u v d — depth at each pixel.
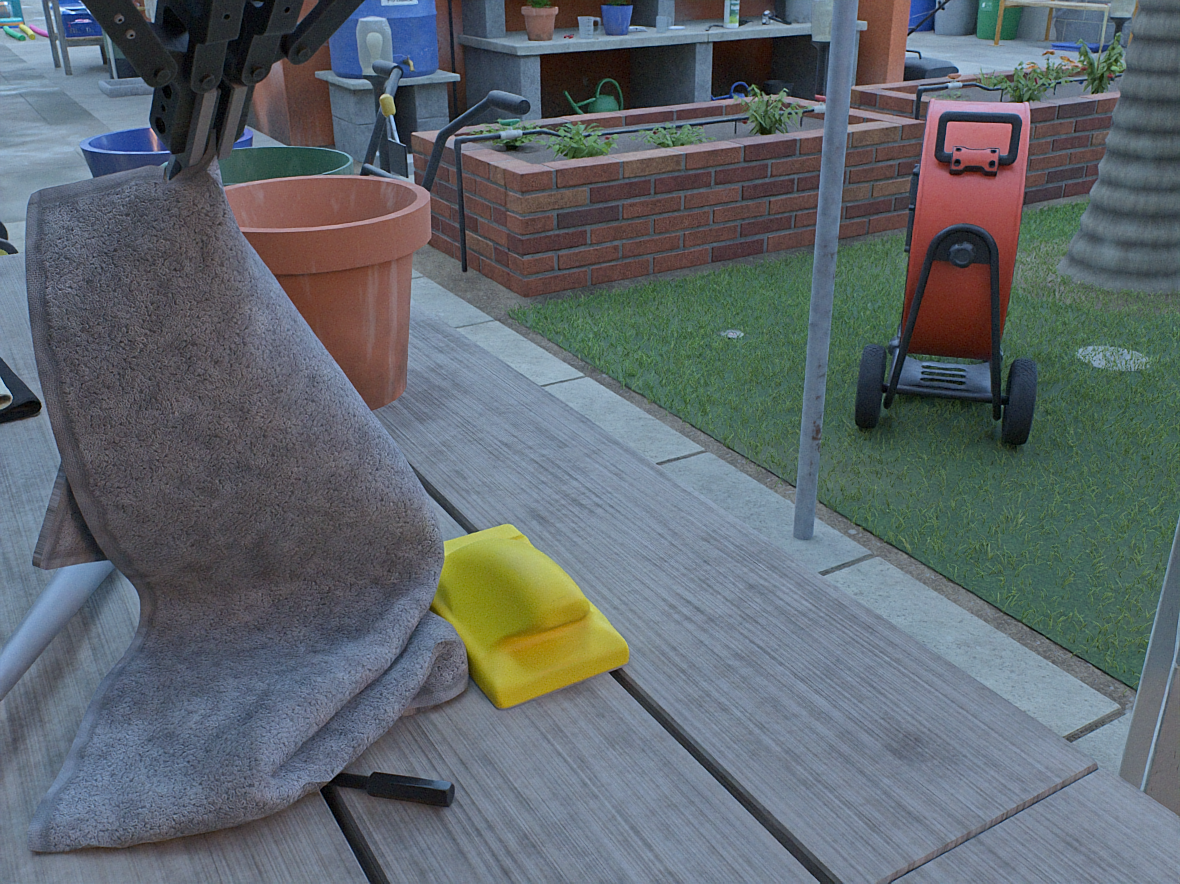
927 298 2.683
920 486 2.525
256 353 0.447
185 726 0.454
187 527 0.480
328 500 0.494
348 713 0.473
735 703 0.500
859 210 4.480
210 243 0.424
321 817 0.439
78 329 0.429
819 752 0.470
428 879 0.410
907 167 4.529
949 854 0.419
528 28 6.215
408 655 0.499
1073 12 11.010
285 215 0.840
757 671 0.520
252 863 0.418
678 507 0.665
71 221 0.430
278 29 0.385
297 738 0.442
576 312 3.628
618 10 6.372
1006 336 3.431
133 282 0.426
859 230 4.517
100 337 0.430
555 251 3.833
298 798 0.432
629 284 3.962
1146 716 1.181
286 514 0.491
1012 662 1.942
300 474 0.481
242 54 0.394
